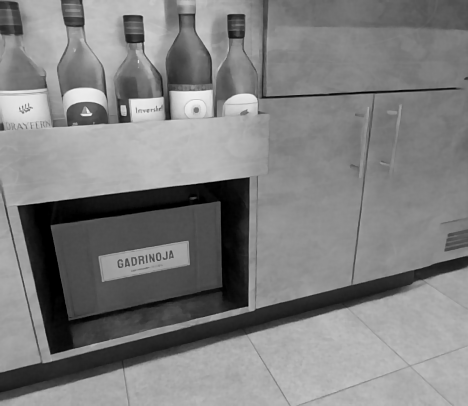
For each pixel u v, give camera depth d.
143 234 0.932
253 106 0.728
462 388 0.895
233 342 1.041
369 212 1.040
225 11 0.733
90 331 0.908
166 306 0.997
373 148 0.972
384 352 1.003
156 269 0.976
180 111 0.681
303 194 0.941
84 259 0.899
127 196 1.186
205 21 0.726
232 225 1.031
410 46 0.911
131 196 1.191
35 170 0.608
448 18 0.924
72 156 0.621
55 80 0.668
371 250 1.091
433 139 1.036
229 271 1.111
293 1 0.774
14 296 0.767
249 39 0.767
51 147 0.605
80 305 0.934
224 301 1.016
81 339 0.883
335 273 1.070
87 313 0.947
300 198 0.942
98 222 0.882
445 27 0.929
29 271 0.762
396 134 0.930
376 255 1.105
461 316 1.139
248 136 0.722
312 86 0.853
